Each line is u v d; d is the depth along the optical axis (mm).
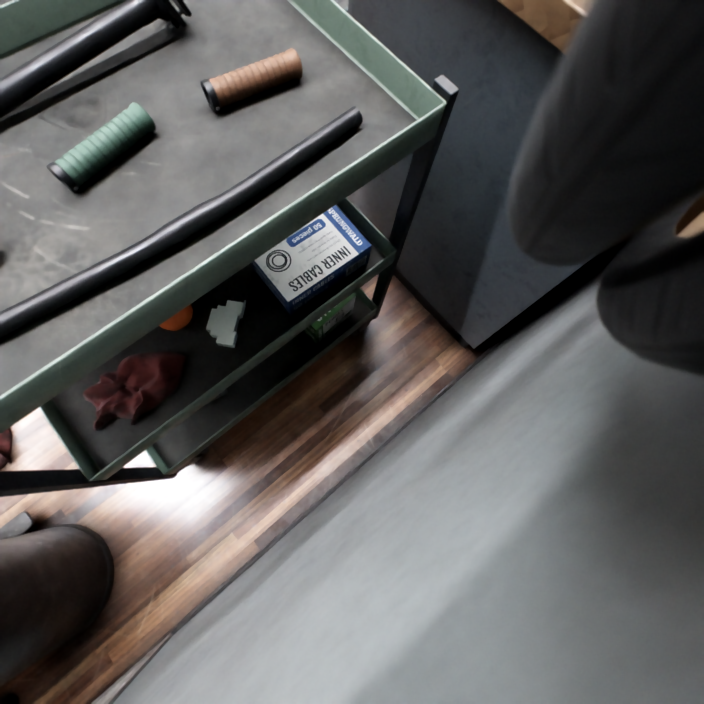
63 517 1076
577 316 534
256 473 1134
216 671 335
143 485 1109
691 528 101
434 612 157
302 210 425
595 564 115
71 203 443
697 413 141
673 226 178
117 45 511
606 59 59
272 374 1039
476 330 1117
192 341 744
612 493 138
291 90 505
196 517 1093
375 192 1071
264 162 472
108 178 454
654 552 103
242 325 758
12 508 1075
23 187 445
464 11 570
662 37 51
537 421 270
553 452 205
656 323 98
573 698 85
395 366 1246
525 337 802
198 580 1050
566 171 79
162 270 425
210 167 466
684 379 169
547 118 79
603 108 64
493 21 548
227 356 740
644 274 107
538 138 84
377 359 1249
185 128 480
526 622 115
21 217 434
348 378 1227
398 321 1290
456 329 1207
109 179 454
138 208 445
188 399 713
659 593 92
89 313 408
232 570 1061
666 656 79
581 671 89
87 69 497
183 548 1070
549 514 156
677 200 75
